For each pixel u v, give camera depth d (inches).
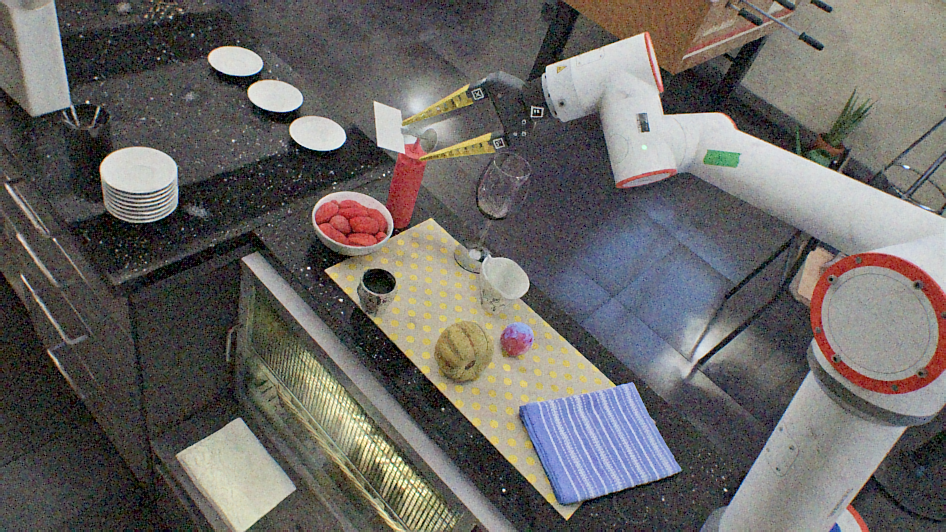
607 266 112.80
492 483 39.06
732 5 116.69
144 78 55.40
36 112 48.70
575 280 108.21
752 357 107.32
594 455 41.69
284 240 47.48
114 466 69.03
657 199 130.84
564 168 129.23
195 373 52.72
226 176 50.23
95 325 51.59
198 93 56.00
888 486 95.45
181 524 58.61
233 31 63.79
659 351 102.46
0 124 47.51
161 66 57.11
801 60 159.64
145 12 61.95
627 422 44.19
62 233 46.48
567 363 46.78
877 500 94.15
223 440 55.65
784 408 101.51
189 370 51.82
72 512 64.99
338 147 56.23
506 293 48.08
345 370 43.20
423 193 55.20
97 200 45.26
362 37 141.98
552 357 46.78
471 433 40.96
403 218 50.82
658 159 33.19
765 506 26.86
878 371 21.57
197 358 51.54
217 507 51.87
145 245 43.82
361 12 149.30
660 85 34.25
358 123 120.87
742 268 123.07
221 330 51.41
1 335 75.24
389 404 42.38
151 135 51.01
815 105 161.35
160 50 58.61
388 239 47.67
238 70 59.26
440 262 50.11
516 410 42.89
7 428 68.61
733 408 98.63
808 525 26.08
